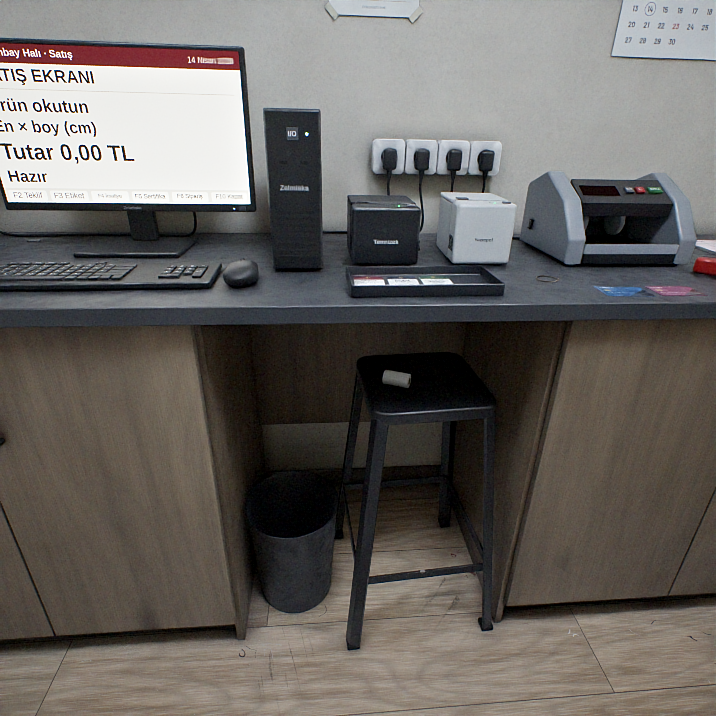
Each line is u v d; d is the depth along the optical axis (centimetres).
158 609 105.3
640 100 120.8
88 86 92.3
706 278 93.8
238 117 96.8
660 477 100.5
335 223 127.9
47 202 100.8
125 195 101.4
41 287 77.7
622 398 90.5
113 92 93.0
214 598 105.2
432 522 151.7
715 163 129.4
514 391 105.2
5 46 88.4
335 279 88.0
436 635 117.5
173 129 96.7
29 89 91.7
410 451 164.1
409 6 107.7
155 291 79.4
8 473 86.2
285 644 114.7
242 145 99.1
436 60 113.1
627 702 104.4
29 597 100.3
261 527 127.0
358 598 108.4
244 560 116.9
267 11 106.1
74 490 89.1
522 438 101.4
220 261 98.4
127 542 95.9
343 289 82.5
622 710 103.0
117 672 108.0
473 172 120.9
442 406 94.6
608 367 87.1
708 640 117.8
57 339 75.8
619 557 110.7
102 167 98.7
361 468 164.8
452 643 115.8
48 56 89.6
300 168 83.3
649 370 88.2
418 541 144.6
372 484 97.9
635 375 88.4
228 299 76.4
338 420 149.7
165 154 98.6
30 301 73.6
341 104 115.5
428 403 95.5
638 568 113.0
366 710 102.0
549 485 98.8
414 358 114.6
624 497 102.2
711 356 88.0
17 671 107.8
